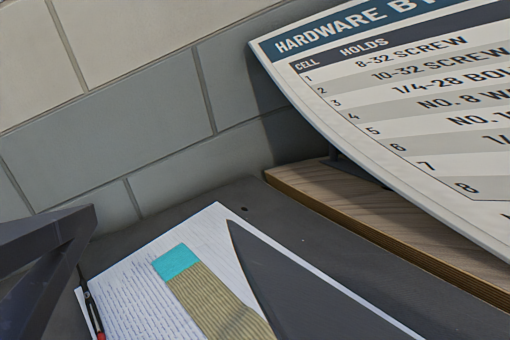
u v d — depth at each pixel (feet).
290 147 1.894
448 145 1.445
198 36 1.578
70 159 1.777
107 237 1.957
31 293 0.310
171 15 1.523
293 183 1.778
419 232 1.555
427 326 1.363
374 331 0.188
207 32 1.575
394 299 1.403
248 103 1.757
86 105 1.659
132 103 1.683
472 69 1.468
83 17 1.483
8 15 1.444
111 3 1.472
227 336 1.329
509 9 1.484
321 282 0.215
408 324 1.363
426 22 1.494
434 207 1.430
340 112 1.475
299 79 1.503
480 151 1.440
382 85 1.477
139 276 1.641
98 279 1.729
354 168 1.780
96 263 1.826
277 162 1.930
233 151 1.874
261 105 1.770
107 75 1.607
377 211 1.620
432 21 1.493
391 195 1.671
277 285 0.201
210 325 1.379
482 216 1.423
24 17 1.455
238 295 1.435
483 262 1.489
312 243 1.536
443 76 1.469
